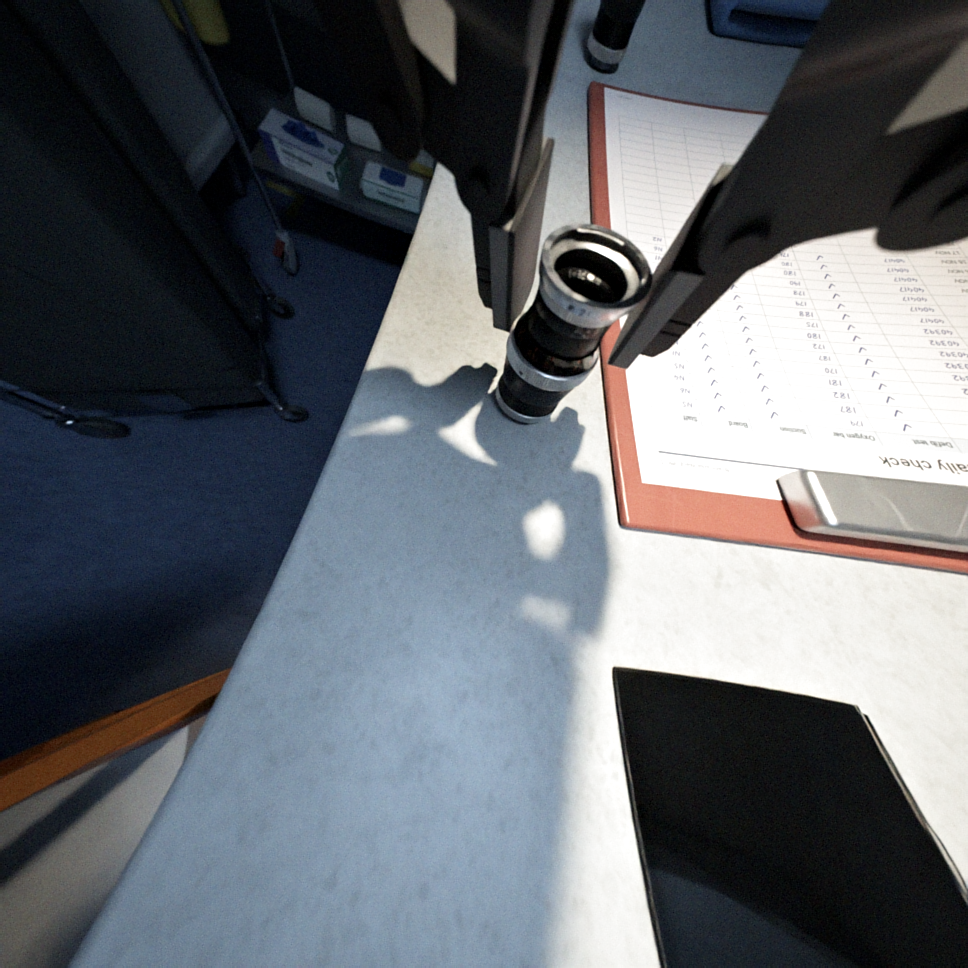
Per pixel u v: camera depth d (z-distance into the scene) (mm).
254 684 82
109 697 759
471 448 117
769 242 54
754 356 155
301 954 70
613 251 83
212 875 72
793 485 122
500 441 120
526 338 91
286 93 1257
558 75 230
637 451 124
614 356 93
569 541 109
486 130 55
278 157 1043
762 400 144
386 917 73
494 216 67
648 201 190
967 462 144
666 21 275
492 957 74
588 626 100
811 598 116
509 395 113
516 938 75
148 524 886
